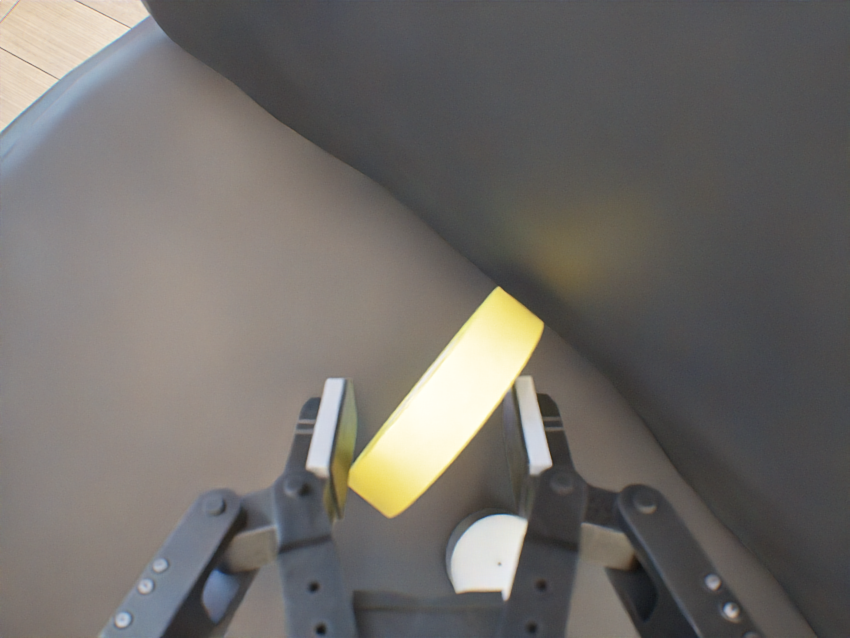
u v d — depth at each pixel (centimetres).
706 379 12.7
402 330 22.8
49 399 20.5
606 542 12.4
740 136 8.0
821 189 7.6
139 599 10.4
